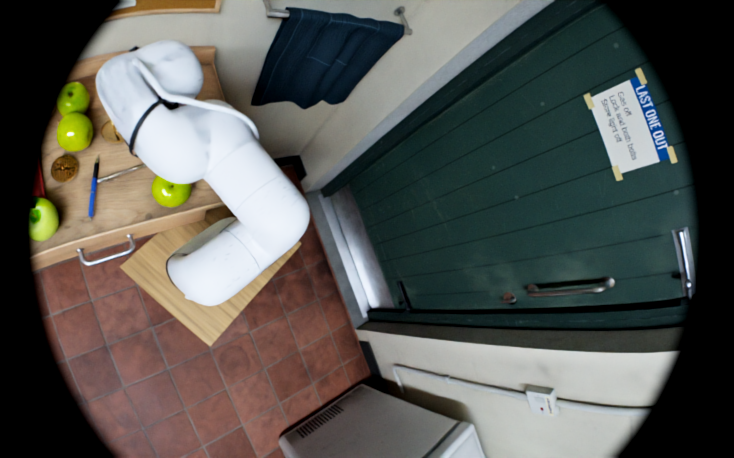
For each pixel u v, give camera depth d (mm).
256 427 1392
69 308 1085
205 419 1283
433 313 1363
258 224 331
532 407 875
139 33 547
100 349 1121
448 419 1108
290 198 339
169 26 572
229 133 319
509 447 1043
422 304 1463
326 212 1859
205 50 672
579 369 756
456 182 1103
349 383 1707
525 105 827
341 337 1741
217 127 312
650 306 677
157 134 274
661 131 576
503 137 911
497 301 1106
